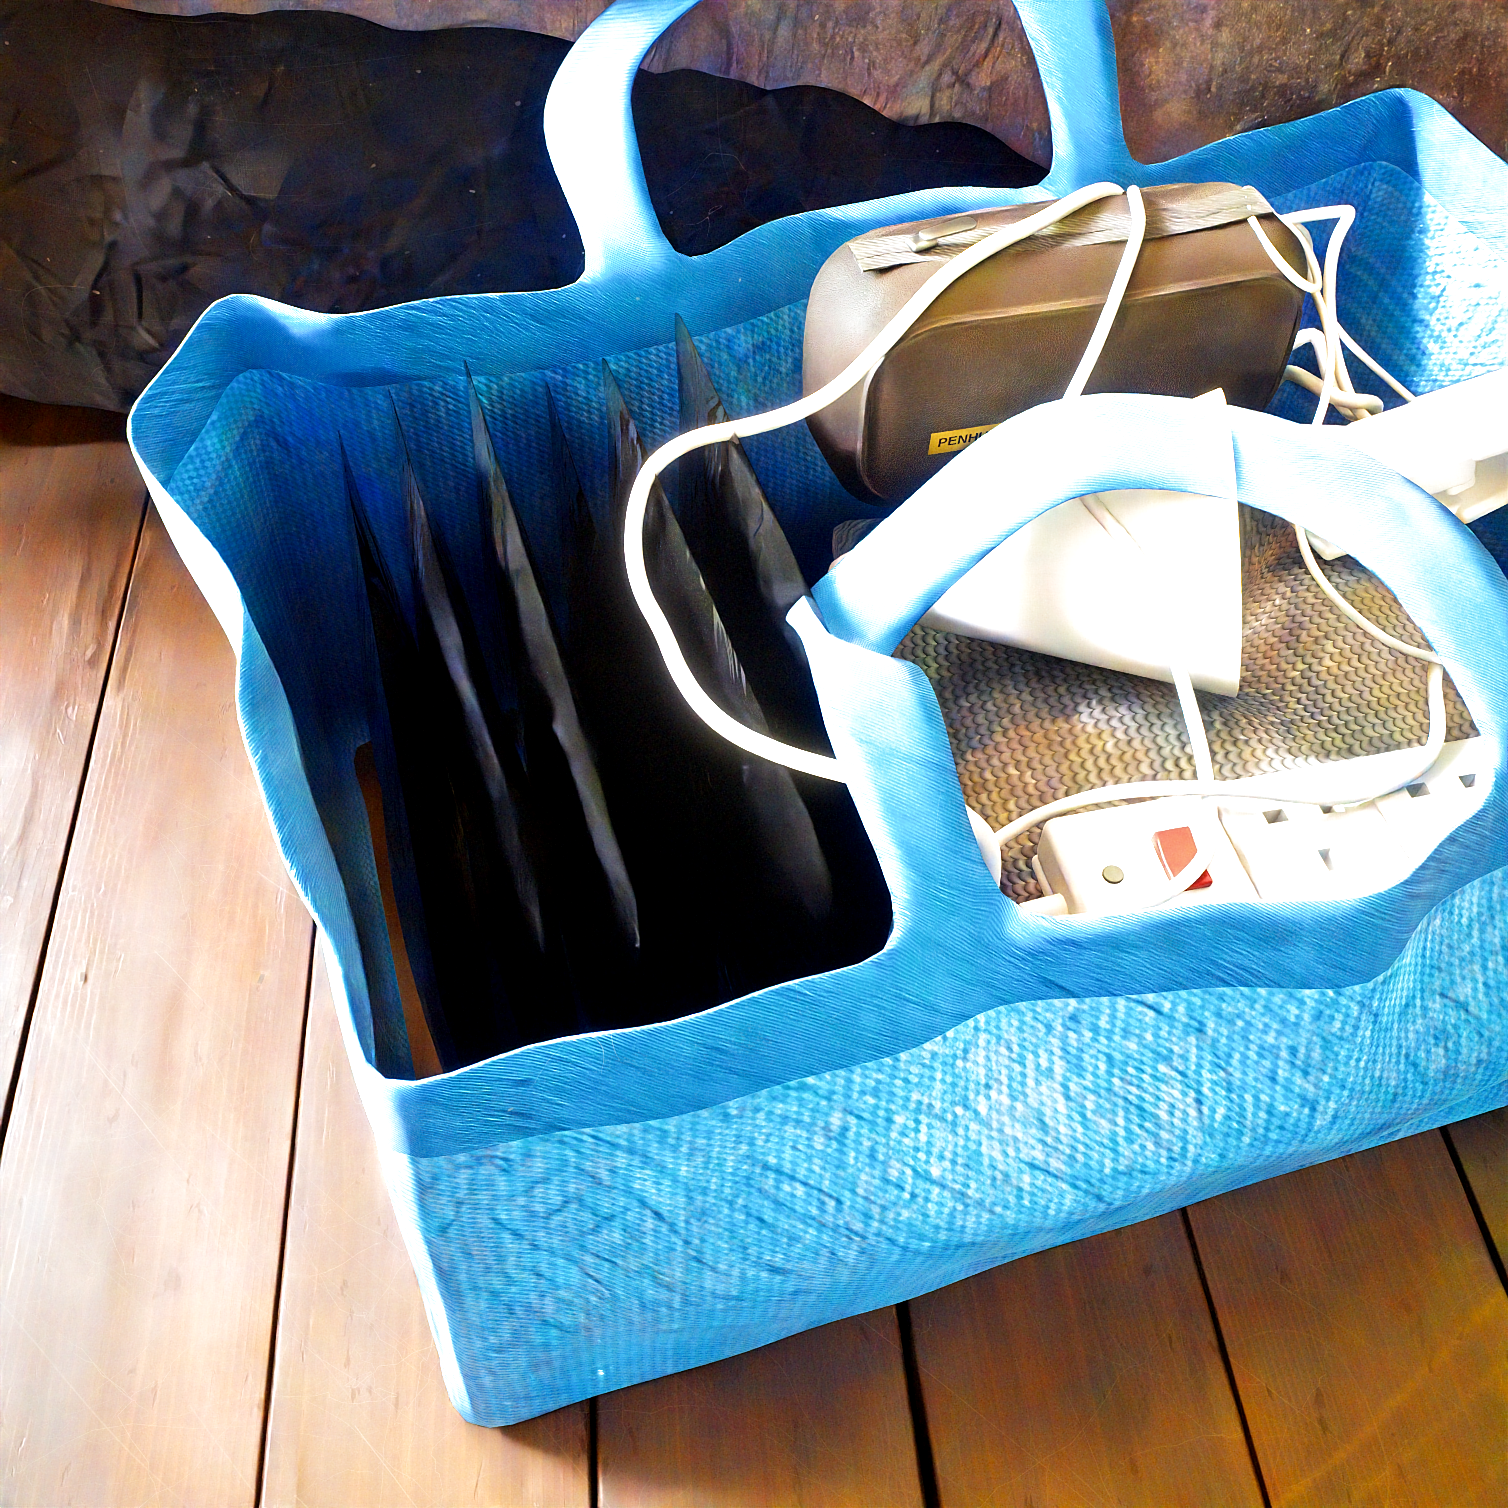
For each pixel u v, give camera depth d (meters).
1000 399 0.638
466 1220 0.469
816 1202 0.494
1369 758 0.571
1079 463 0.554
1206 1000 0.494
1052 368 0.634
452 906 0.540
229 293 0.829
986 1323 0.675
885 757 0.475
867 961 0.453
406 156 0.797
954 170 0.886
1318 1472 0.638
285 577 0.749
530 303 0.647
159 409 0.601
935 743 0.481
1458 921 0.527
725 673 0.559
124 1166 0.714
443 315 0.641
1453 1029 0.540
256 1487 0.628
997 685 0.656
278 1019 0.765
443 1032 0.516
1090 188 0.652
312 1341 0.665
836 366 0.635
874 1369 0.661
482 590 0.785
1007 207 0.665
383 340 0.640
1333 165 0.770
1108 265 0.631
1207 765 0.555
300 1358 0.660
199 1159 0.717
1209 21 0.781
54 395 0.898
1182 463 0.552
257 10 0.712
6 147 0.797
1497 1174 0.722
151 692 0.899
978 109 0.827
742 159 0.863
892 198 0.716
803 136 0.858
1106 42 0.706
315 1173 0.713
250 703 0.501
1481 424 0.657
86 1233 0.693
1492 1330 0.676
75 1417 0.643
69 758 0.866
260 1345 0.664
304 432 0.688
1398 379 0.819
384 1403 0.648
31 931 0.793
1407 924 0.488
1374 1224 0.706
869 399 0.631
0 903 0.804
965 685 0.661
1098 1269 0.691
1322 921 0.468
